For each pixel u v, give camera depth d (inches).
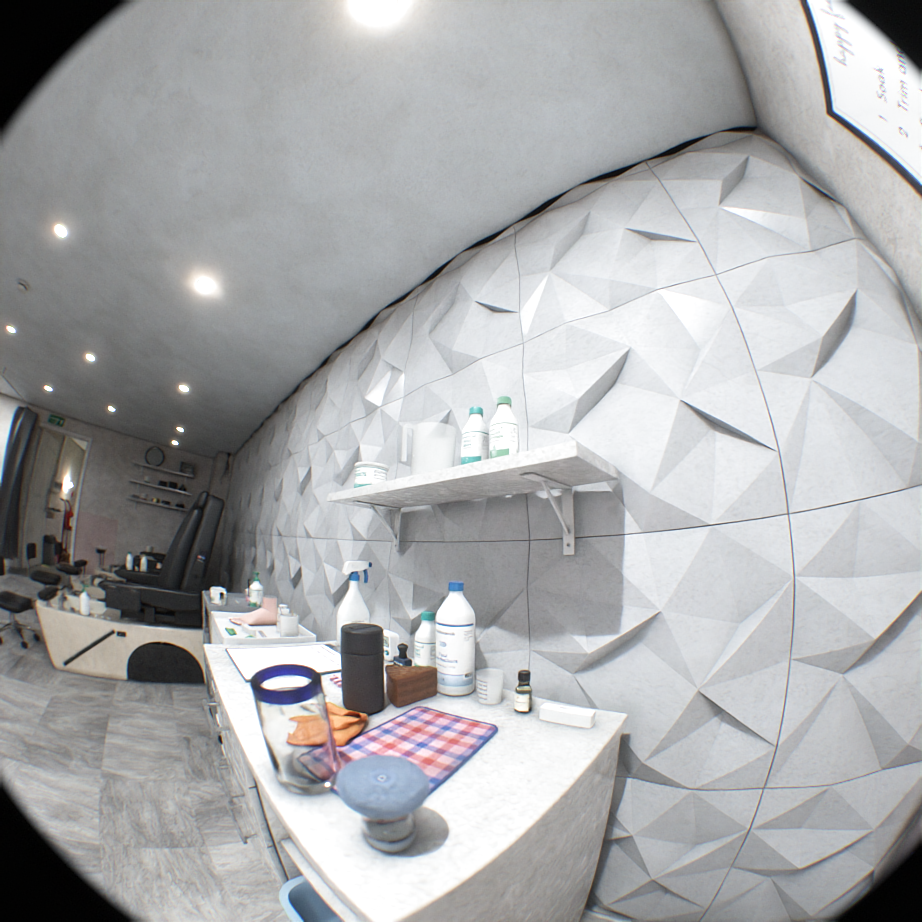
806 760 9.09
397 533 39.31
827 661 11.32
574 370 29.87
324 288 52.27
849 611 11.10
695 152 23.69
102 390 73.15
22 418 56.11
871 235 11.02
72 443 123.24
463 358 40.10
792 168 15.72
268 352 69.99
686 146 24.62
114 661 39.28
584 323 29.94
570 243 33.71
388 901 3.60
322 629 49.49
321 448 63.62
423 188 35.01
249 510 102.45
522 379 33.45
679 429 21.86
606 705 20.19
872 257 11.65
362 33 13.25
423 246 45.20
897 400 10.79
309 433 72.13
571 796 10.56
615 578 22.70
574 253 33.14
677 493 21.15
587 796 12.55
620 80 18.51
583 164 30.60
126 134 11.77
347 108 22.21
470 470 23.13
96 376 63.86
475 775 11.91
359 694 17.87
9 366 36.47
